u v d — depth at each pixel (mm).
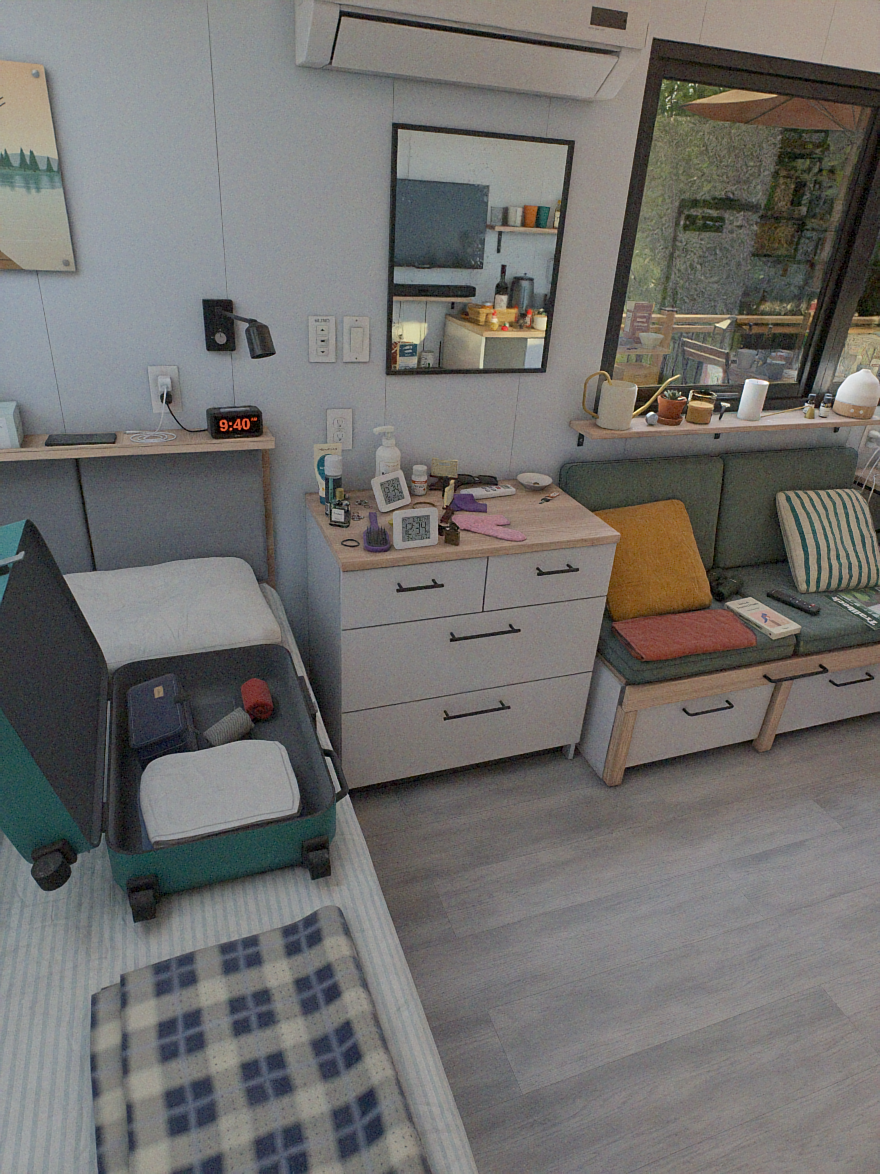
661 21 1851
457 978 1694
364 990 1015
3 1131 867
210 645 1640
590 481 2315
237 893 1175
